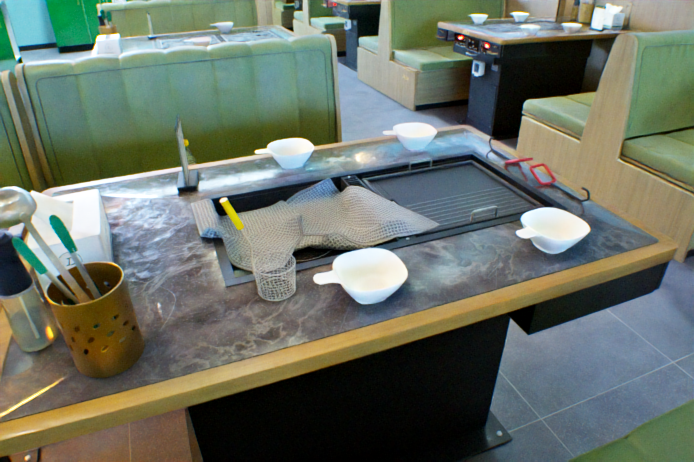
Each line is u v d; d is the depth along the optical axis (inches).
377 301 32.09
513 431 57.13
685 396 60.66
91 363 25.85
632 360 66.37
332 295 32.81
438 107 166.34
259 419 42.34
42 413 24.45
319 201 48.48
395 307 31.68
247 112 81.70
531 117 118.03
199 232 39.76
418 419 51.41
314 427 45.65
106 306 24.72
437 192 47.13
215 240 38.75
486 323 47.60
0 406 24.78
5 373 26.78
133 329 29.34
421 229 40.37
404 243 38.11
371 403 47.04
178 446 55.80
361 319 30.72
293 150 52.91
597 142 97.89
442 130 60.54
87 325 24.54
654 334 70.69
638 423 57.46
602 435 56.23
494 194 46.68
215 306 31.91
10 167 68.61
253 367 27.30
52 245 30.98
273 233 42.80
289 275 31.77
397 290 33.20
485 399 54.46
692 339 69.54
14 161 68.37
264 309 31.62
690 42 90.19
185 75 76.11
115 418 24.96
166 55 74.66
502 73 132.41
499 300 32.16
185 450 55.36
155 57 73.83
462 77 162.82
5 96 65.37
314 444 46.94
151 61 73.64
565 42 131.24
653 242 38.01
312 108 85.43
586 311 37.50
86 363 25.88
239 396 40.09
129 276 34.82
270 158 53.32
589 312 37.74
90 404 25.01
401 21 166.85
